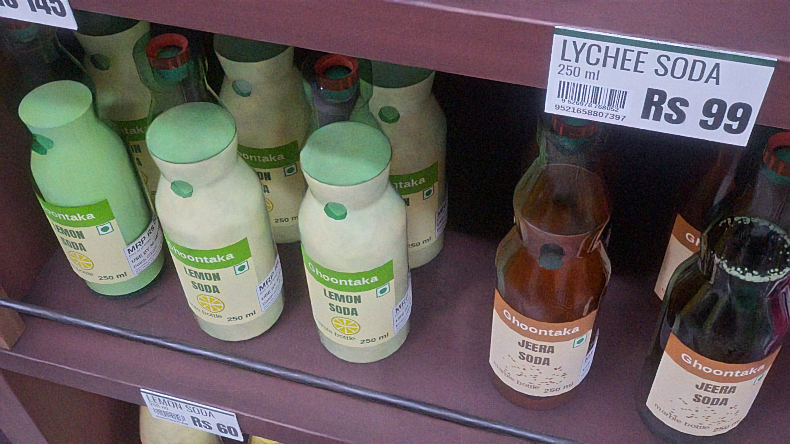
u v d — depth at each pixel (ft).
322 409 1.691
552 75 0.881
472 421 1.512
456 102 2.245
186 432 2.305
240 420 1.712
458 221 1.987
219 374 1.749
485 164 2.100
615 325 1.794
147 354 1.785
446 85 2.288
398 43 0.914
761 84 0.819
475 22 0.867
